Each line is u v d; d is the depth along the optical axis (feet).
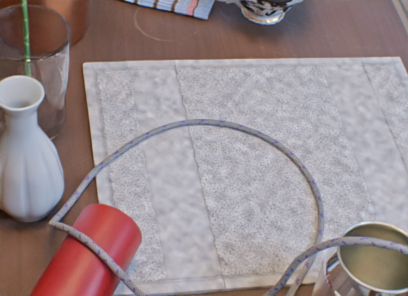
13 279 2.035
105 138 2.363
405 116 2.546
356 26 2.849
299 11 2.874
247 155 2.374
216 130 2.428
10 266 2.060
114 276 1.923
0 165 2.016
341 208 2.276
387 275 1.916
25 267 2.062
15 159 1.993
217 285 2.067
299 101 2.544
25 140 1.976
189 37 2.721
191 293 2.057
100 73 2.543
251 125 2.453
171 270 2.083
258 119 2.473
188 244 2.142
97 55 2.617
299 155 2.391
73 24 2.575
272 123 2.468
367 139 2.462
